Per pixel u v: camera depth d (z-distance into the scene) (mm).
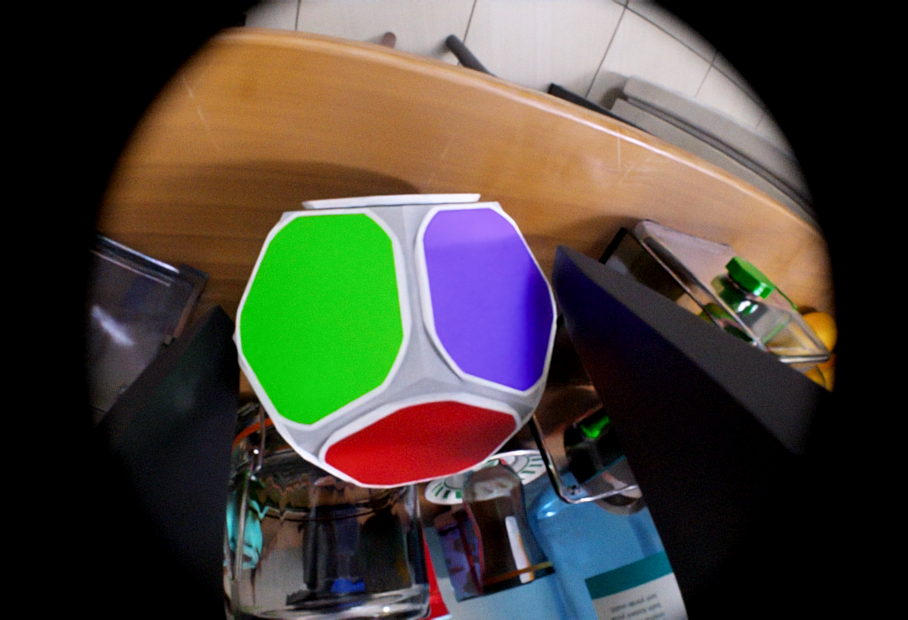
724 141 508
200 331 62
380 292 54
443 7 573
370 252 56
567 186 108
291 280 62
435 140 89
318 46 67
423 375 52
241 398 151
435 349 54
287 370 60
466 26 607
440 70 77
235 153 78
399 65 74
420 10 570
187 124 70
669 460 52
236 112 72
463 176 98
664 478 55
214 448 62
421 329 53
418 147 89
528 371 67
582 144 98
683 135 583
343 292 57
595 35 656
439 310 54
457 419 61
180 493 51
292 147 81
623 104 721
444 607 322
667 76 747
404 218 56
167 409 51
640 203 120
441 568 430
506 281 69
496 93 83
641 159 106
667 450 52
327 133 81
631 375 57
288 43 65
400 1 551
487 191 104
